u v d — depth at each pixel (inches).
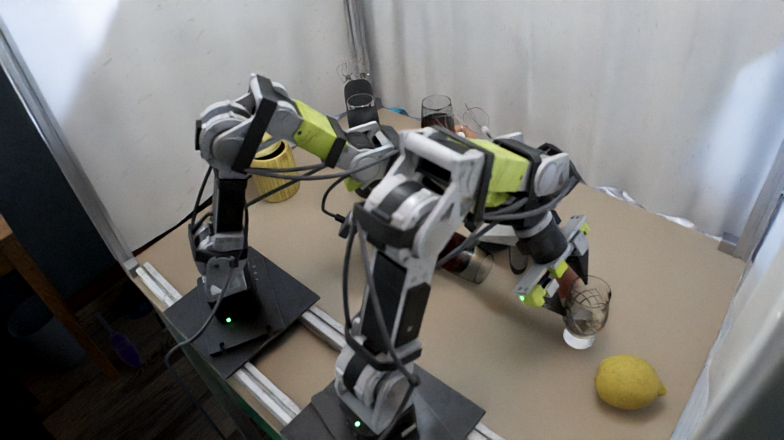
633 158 38.66
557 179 25.15
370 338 22.88
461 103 47.19
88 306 82.56
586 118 39.44
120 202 38.82
